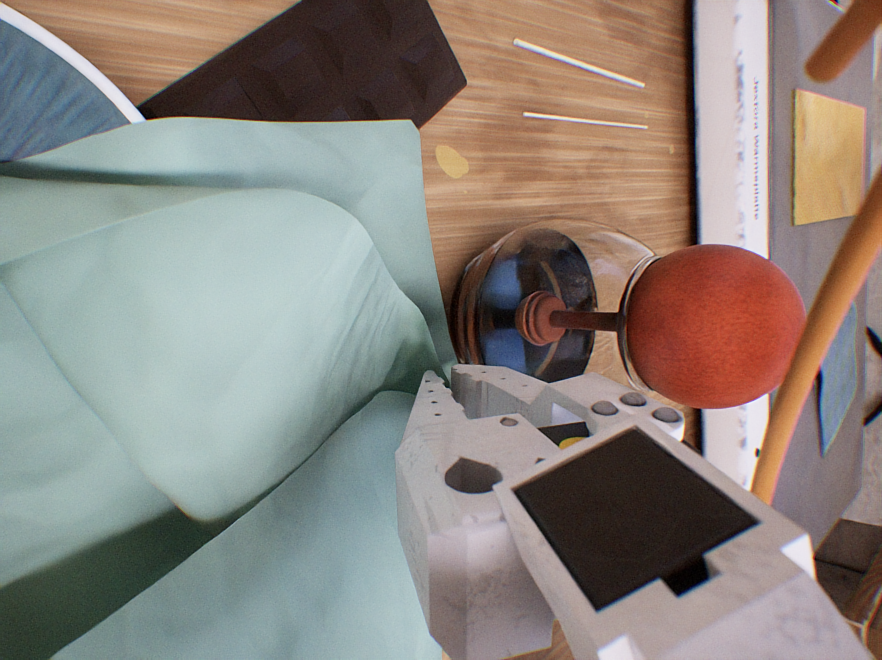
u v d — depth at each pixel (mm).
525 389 173
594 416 132
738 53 364
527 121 290
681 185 404
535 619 112
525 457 122
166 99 173
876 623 526
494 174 276
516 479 98
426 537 108
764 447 88
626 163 354
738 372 178
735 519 75
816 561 728
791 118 416
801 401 79
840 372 527
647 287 195
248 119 187
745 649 62
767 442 87
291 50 196
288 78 195
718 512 77
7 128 131
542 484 94
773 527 72
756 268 181
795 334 179
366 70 220
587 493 89
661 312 186
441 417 157
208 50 184
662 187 386
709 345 177
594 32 324
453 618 109
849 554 703
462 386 195
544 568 79
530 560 92
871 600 550
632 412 134
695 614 66
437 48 238
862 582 577
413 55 232
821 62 52
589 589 74
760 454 90
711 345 177
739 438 406
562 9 304
